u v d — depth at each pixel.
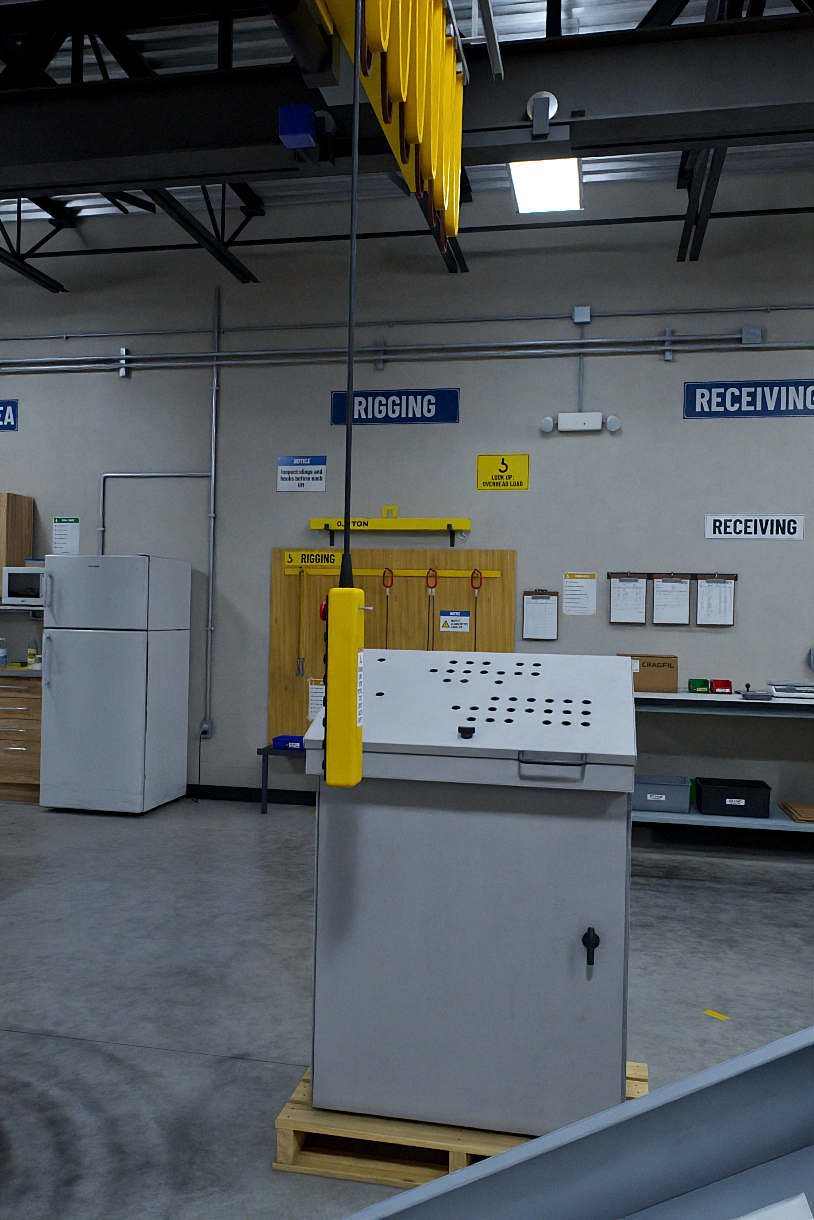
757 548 6.101
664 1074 2.855
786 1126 0.716
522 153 3.851
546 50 3.810
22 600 6.661
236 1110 2.598
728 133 3.870
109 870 4.931
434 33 2.815
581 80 3.795
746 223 6.125
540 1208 0.752
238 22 4.662
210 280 6.848
